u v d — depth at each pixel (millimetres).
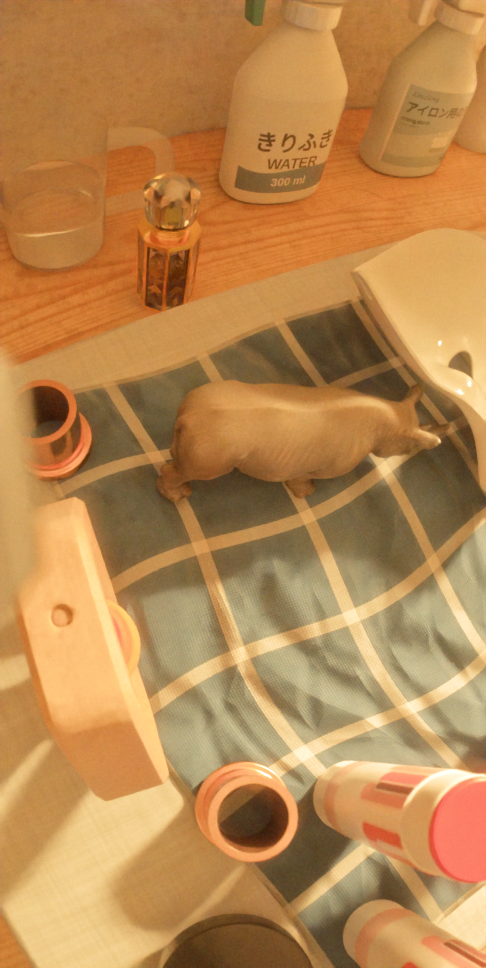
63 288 351
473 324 302
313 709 234
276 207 411
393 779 160
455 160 485
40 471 256
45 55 320
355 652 247
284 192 400
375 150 434
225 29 365
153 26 338
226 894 198
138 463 270
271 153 364
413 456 294
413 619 257
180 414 229
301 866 205
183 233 306
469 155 495
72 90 355
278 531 266
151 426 279
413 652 250
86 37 322
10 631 231
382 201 434
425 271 291
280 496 274
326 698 237
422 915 199
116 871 196
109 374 290
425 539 275
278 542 264
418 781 145
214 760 220
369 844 163
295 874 203
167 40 353
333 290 336
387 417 233
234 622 246
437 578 267
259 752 224
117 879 195
